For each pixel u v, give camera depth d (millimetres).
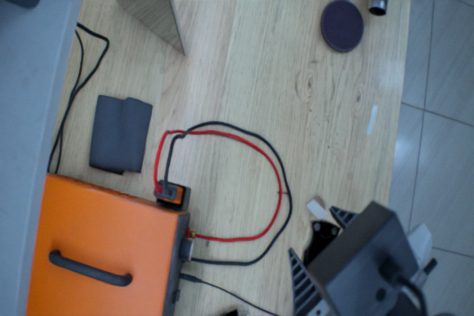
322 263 285
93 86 761
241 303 735
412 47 1692
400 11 774
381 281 274
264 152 749
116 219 610
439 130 1668
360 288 271
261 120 758
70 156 752
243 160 753
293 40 768
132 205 612
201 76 763
